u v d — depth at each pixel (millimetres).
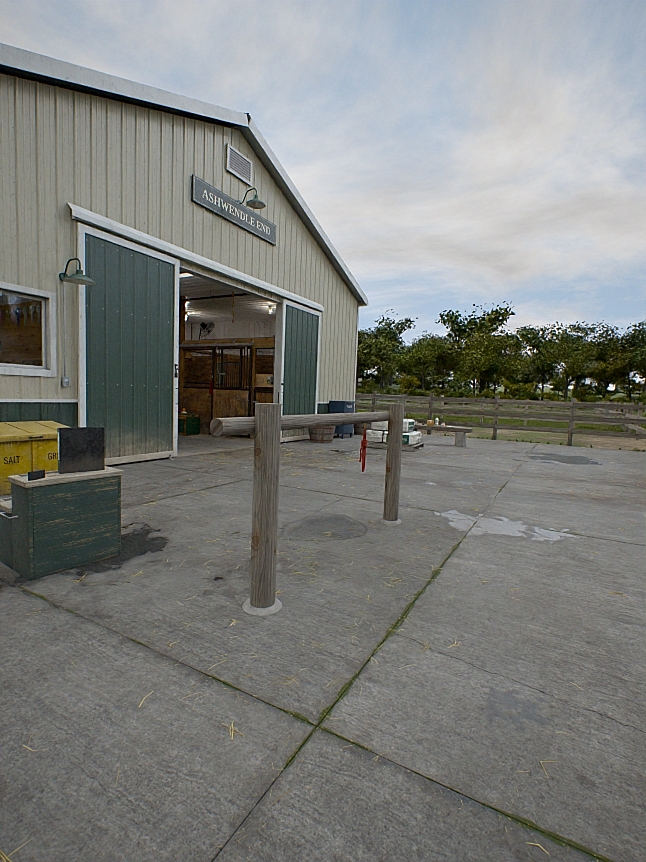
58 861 1078
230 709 1616
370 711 1635
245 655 1949
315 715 1603
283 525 3881
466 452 9864
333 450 9250
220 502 4586
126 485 5193
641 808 1285
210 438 10566
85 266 5803
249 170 8532
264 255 9183
